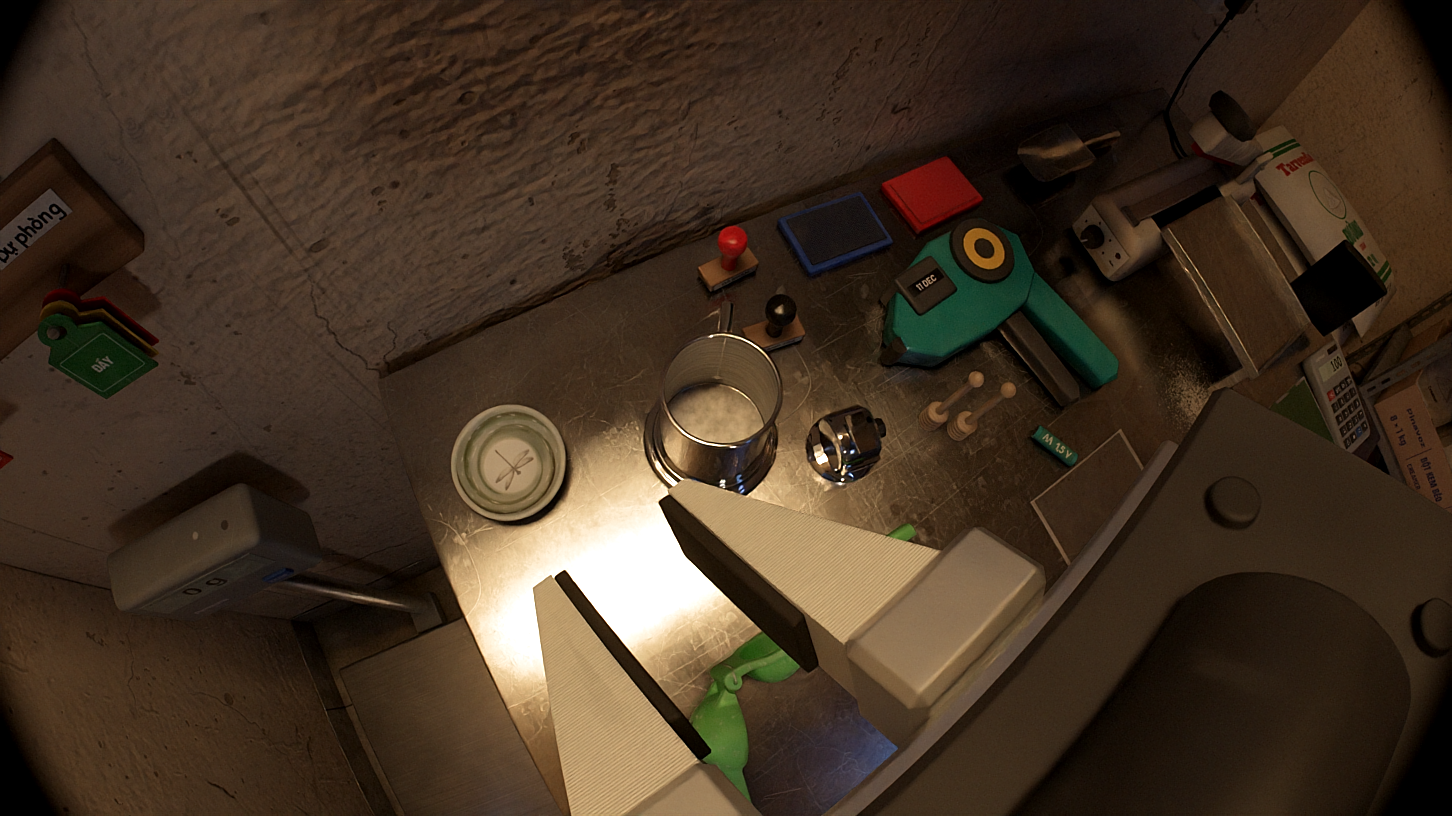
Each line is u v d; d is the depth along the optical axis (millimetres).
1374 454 1213
